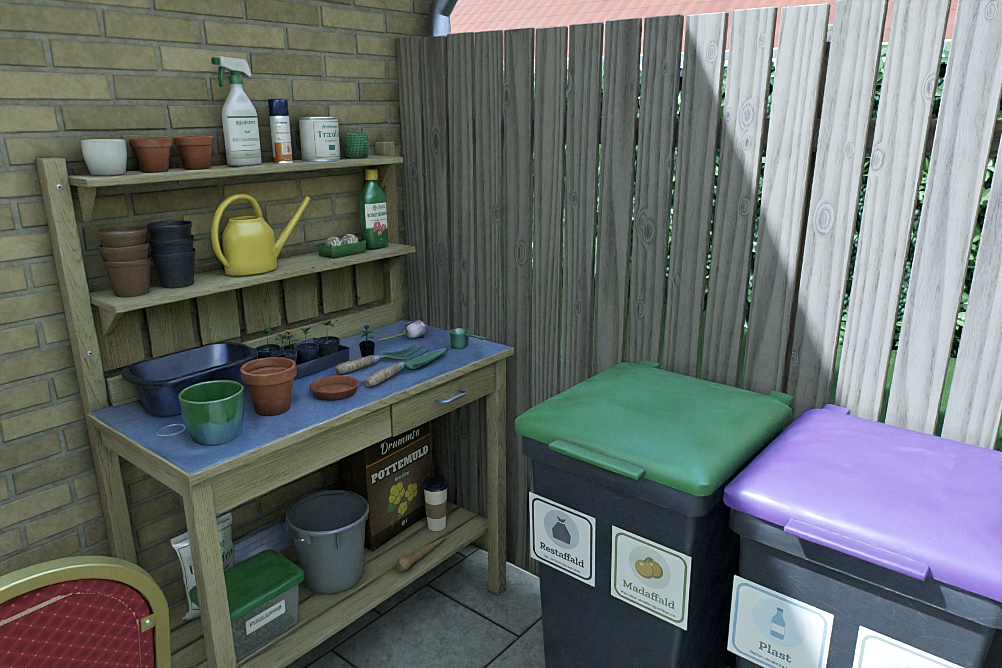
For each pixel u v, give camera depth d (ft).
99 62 5.300
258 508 7.180
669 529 4.451
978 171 4.482
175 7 5.639
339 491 7.044
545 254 6.768
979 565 3.330
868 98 4.771
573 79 6.143
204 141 5.650
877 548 3.561
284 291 6.863
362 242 6.981
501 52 6.578
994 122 4.376
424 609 7.619
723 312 5.773
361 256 6.868
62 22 5.069
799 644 4.090
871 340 5.113
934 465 4.106
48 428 5.508
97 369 5.554
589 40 5.962
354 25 6.952
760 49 5.128
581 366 6.808
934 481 3.931
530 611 7.590
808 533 3.687
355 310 7.648
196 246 6.146
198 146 5.641
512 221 6.927
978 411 4.791
